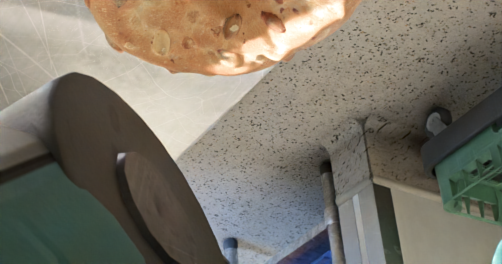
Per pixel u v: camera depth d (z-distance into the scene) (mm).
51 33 302
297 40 270
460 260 1967
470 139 1800
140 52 271
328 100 1940
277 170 2175
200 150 2073
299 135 2049
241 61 277
